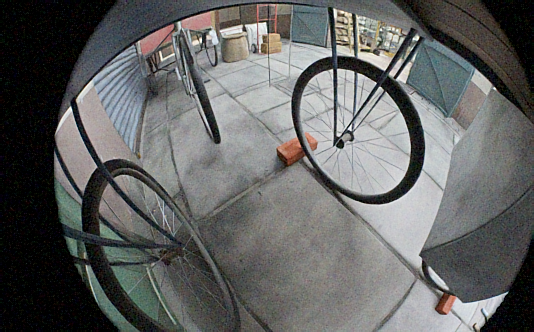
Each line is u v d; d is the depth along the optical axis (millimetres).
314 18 2279
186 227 510
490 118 115
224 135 974
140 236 423
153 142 922
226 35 1728
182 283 431
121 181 441
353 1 116
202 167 815
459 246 92
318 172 805
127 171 244
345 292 488
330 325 392
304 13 2266
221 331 325
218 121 1062
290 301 464
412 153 356
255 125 1041
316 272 545
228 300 360
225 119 1076
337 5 188
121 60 541
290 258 579
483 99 906
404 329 308
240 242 601
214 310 389
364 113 1213
